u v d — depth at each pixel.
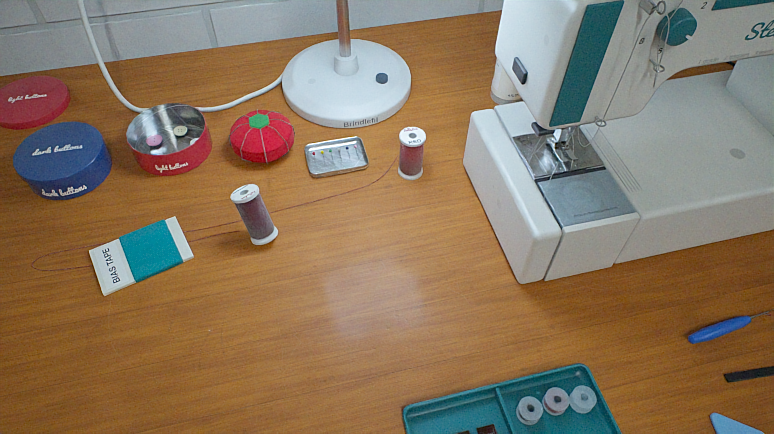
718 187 0.530
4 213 0.607
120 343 0.515
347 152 0.669
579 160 0.550
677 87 0.622
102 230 0.595
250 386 0.491
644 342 0.523
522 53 0.450
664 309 0.545
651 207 0.514
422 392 0.490
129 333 0.521
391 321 0.533
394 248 0.585
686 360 0.512
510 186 0.530
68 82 0.746
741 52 0.437
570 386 0.492
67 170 0.599
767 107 0.572
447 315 0.537
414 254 0.581
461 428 0.468
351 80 0.714
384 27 0.836
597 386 0.481
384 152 0.673
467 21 0.849
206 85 0.746
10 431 0.465
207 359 0.506
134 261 0.564
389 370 0.502
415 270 0.569
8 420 0.470
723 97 0.612
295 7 0.790
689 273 0.571
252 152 0.628
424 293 0.552
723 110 0.599
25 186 0.632
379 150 0.675
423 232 0.599
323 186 0.638
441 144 0.683
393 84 0.715
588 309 0.543
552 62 0.406
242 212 0.554
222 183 0.638
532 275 0.541
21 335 0.519
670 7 0.385
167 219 0.600
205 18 0.774
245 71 0.766
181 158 0.629
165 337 0.519
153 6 0.740
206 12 0.768
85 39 0.751
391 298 0.548
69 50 0.757
